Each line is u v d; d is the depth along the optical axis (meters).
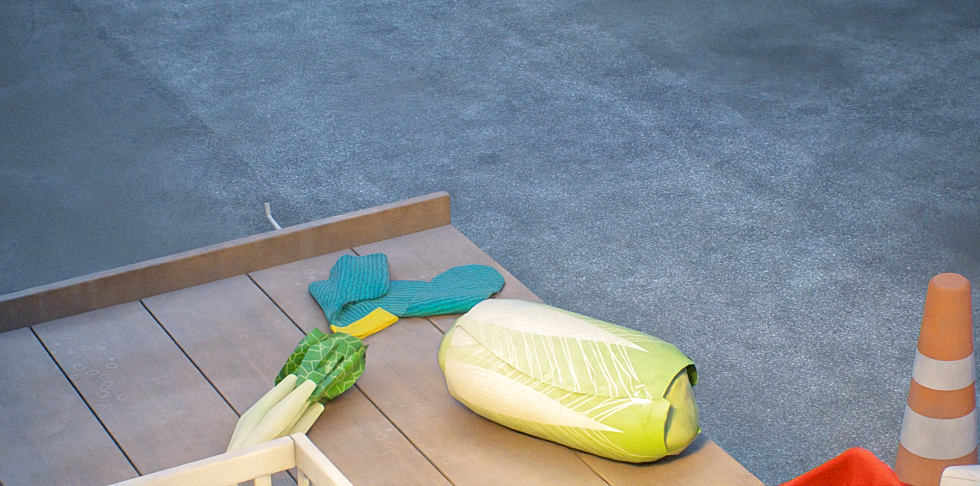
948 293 3.446
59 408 2.638
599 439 2.454
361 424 2.593
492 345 2.506
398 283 2.877
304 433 2.560
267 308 2.840
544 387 2.470
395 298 2.838
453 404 2.627
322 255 2.962
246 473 2.298
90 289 2.834
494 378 2.499
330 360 2.609
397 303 2.831
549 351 2.477
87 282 2.829
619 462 2.510
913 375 3.533
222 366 2.716
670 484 2.468
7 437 2.583
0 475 2.512
